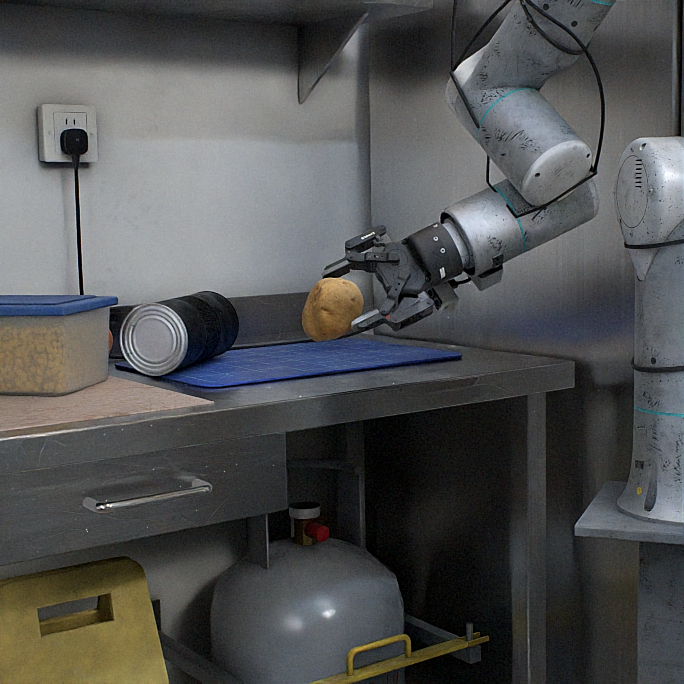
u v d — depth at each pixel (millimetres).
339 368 1683
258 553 1862
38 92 1817
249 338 2038
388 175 2098
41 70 1816
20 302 1509
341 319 1501
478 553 1989
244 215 2047
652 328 1322
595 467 1759
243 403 1436
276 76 2061
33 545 1324
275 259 2091
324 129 2128
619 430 1715
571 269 1764
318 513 1902
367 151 2188
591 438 1761
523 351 1861
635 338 1360
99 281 1901
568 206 1539
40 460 1275
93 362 1571
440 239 1520
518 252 1551
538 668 1797
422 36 1992
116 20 1881
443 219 1584
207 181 1999
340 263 1541
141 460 1393
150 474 1401
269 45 2047
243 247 2051
